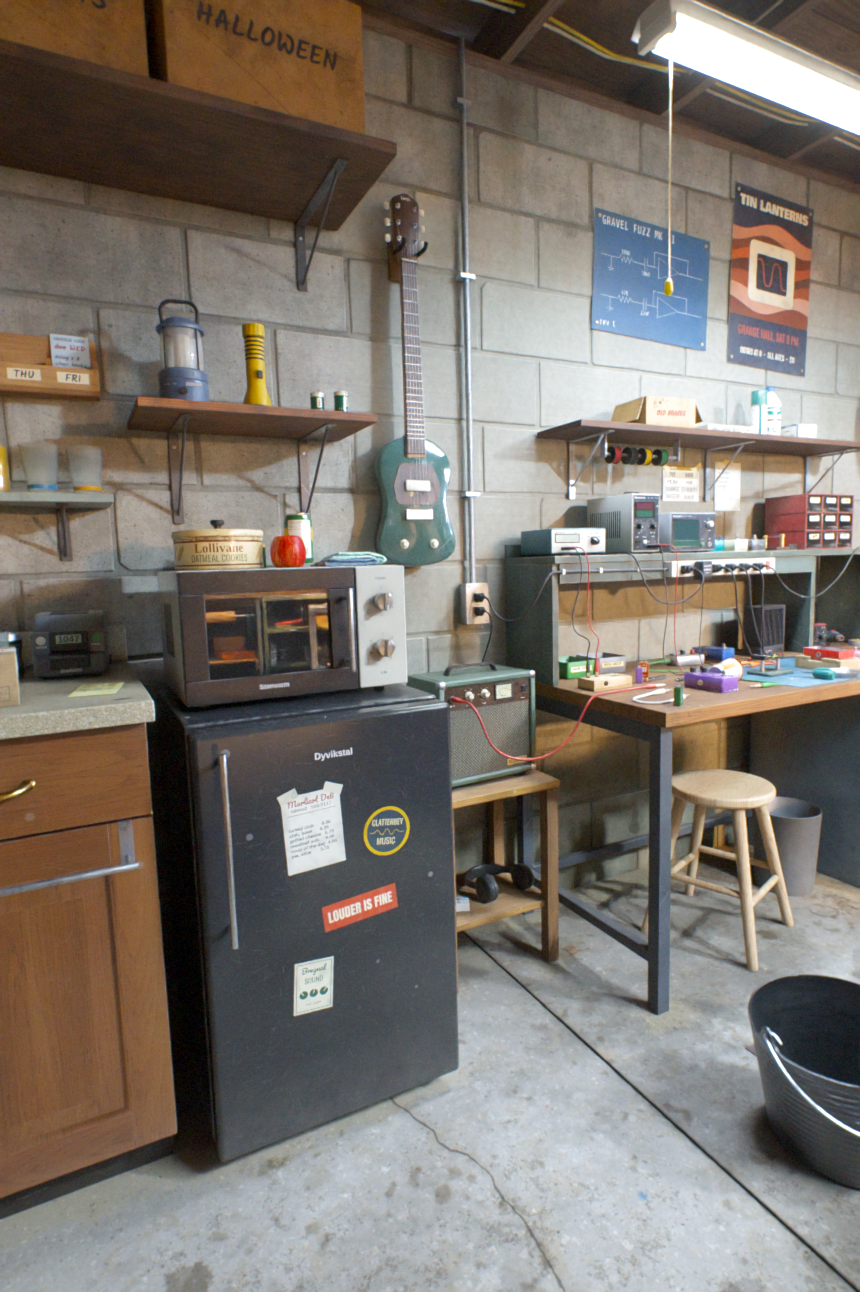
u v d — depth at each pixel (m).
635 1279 1.095
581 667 2.093
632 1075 1.526
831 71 1.714
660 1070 1.538
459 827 2.176
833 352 2.751
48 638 1.409
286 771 1.264
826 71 1.706
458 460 2.052
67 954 1.164
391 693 1.494
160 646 1.729
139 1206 1.245
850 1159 1.220
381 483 1.875
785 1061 1.251
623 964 1.943
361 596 1.467
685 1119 1.402
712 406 2.487
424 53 1.893
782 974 1.876
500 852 2.186
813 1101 1.228
